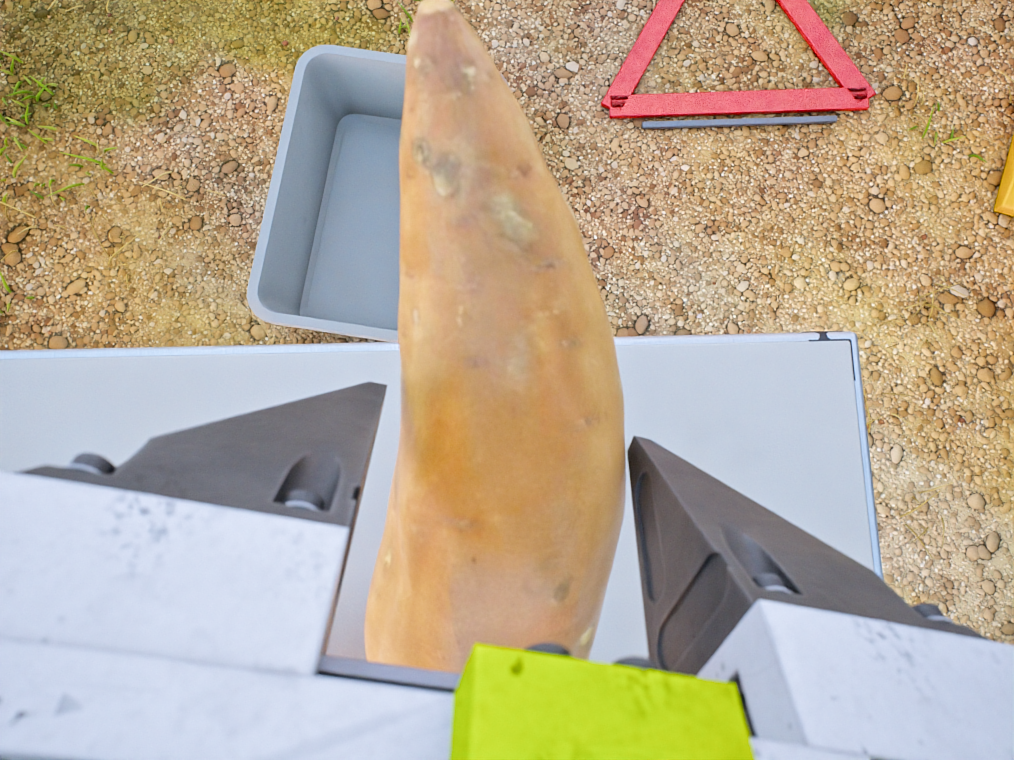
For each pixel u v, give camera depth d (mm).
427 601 145
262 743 66
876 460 1039
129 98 1148
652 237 1099
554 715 65
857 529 310
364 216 1106
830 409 319
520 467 135
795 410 319
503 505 135
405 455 145
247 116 1141
